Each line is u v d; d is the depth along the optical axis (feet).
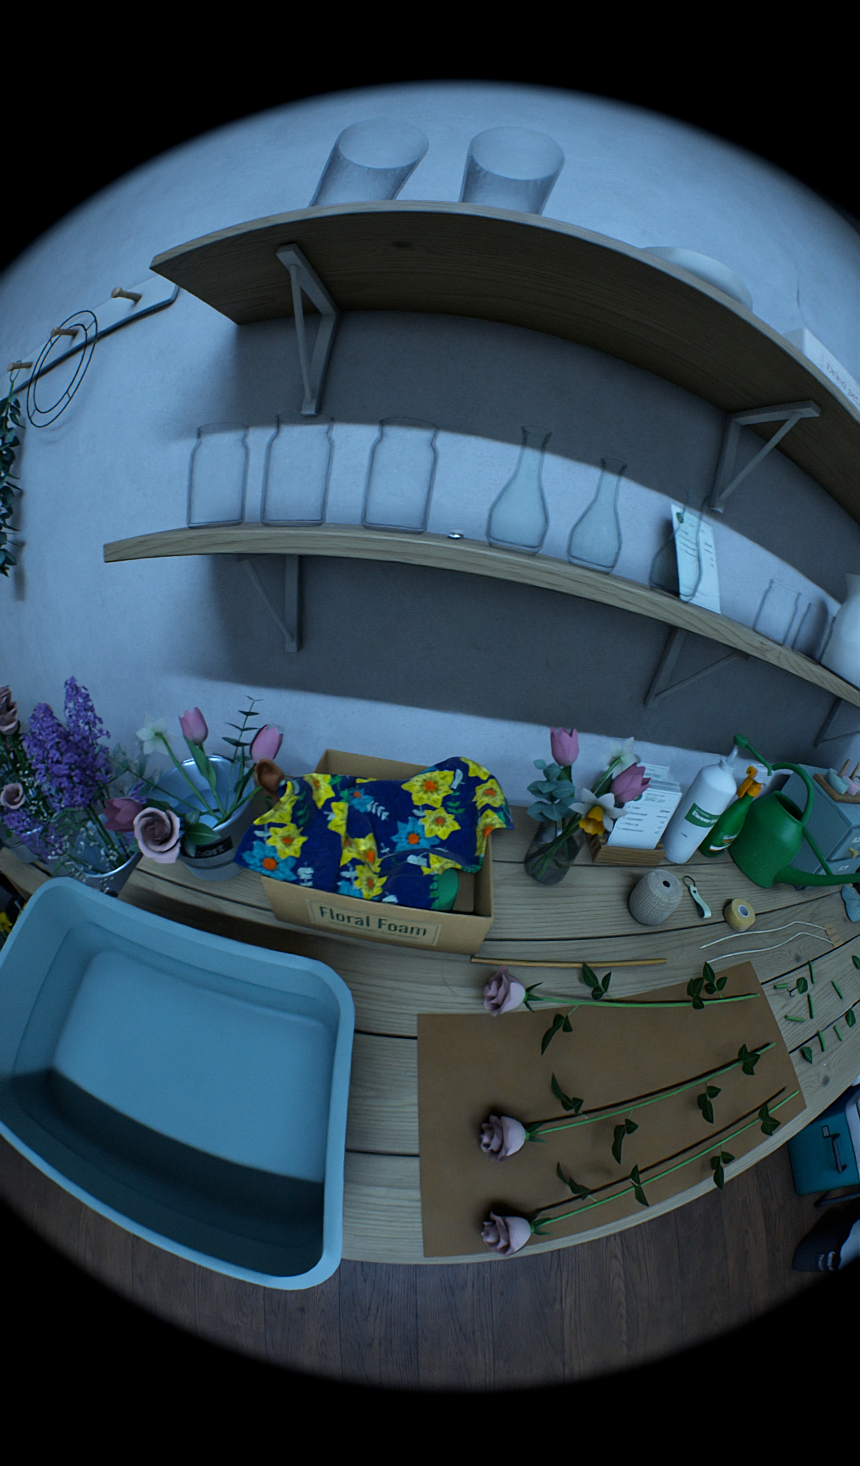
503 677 1.924
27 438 0.690
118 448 1.033
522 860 1.908
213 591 1.595
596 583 0.950
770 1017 1.074
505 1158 0.647
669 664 1.815
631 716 2.061
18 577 1.246
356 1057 0.953
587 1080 0.948
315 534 0.862
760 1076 0.815
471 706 2.014
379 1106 0.812
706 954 1.453
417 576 1.633
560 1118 0.818
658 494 1.382
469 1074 0.961
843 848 1.570
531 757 2.206
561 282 0.572
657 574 1.606
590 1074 0.970
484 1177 0.618
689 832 1.885
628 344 0.858
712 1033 1.067
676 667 1.887
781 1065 0.827
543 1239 0.386
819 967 1.272
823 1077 0.669
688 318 0.531
